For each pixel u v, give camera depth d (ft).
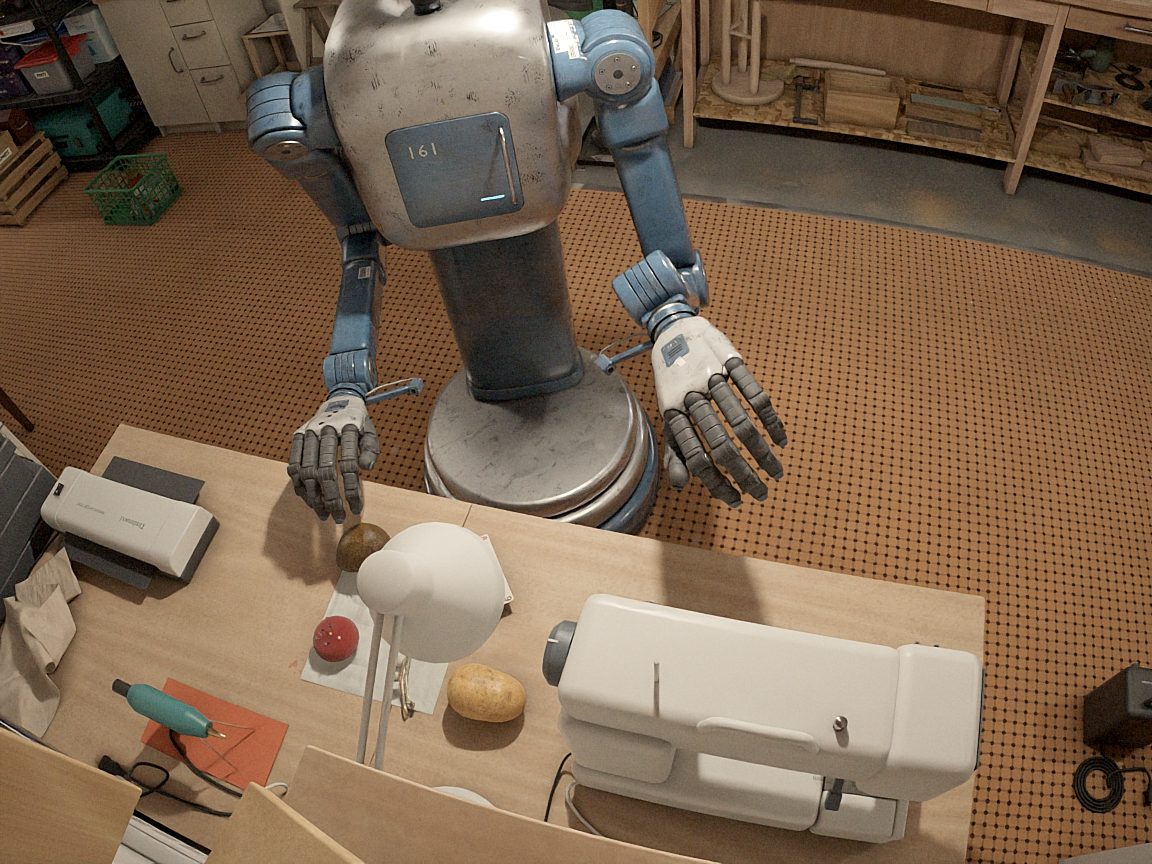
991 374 6.872
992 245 7.984
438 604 2.065
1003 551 5.756
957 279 7.695
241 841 0.501
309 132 3.340
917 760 1.909
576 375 6.043
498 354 5.690
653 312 3.068
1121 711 4.189
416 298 8.330
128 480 3.981
